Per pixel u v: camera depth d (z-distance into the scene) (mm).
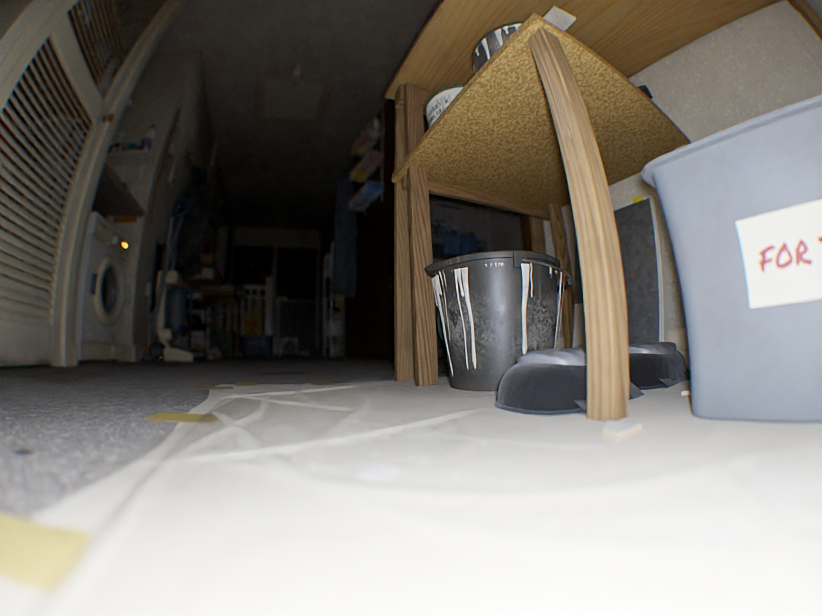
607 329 269
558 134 309
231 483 154
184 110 1771
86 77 545
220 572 76
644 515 100
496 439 249
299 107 2676
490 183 785
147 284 1665
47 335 653
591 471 160
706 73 401
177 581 65
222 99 2330
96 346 1108
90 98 633
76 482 102
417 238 689
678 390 354
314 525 119
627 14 401
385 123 2282
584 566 79
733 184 166
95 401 313
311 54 2013
